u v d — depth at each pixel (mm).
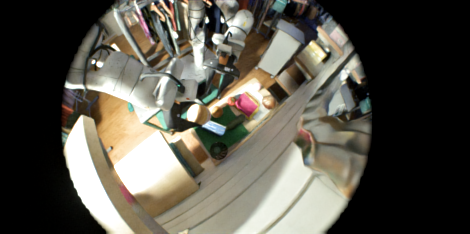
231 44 250
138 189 335
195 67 902
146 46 1856
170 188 350
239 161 349
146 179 350
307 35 2590
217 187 268
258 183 161
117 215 63
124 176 341
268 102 655
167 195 342
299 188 90
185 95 164
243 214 115
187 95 163
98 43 78
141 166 360
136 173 351
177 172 368
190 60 920
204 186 353
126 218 69
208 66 310
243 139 580
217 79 1723
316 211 50
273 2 1770
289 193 95
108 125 1393
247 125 662
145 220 103
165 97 134
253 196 139
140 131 1424
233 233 91
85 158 73
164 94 135
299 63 562
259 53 1970
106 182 79
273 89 1076
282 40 1119
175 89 147
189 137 1459
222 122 650
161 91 136
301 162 124
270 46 1300
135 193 328
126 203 85
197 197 289
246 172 234
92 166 73
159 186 348
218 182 300
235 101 656
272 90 1072
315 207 55
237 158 400
